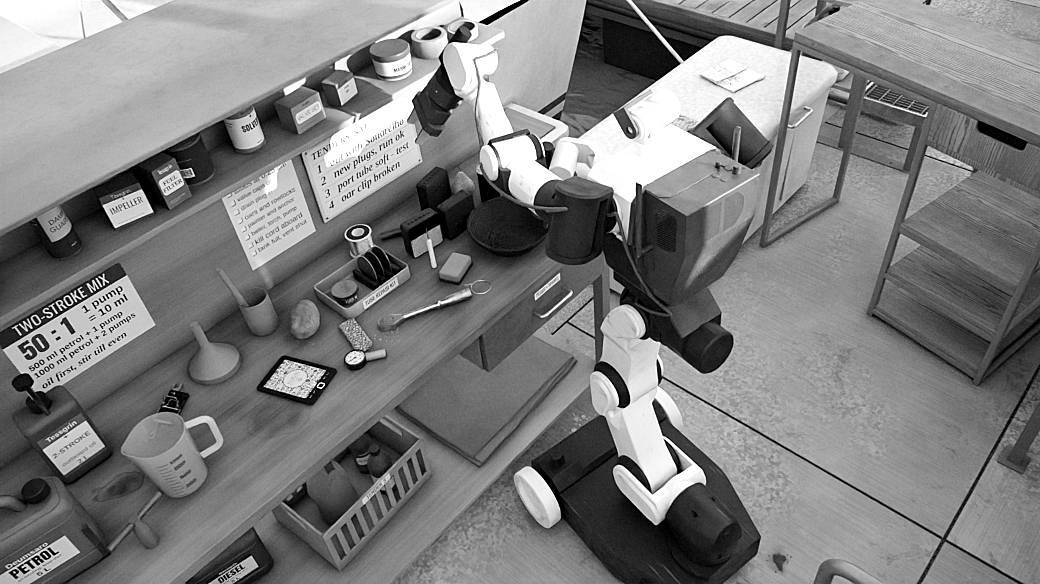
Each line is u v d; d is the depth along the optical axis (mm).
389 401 1885
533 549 2514
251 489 1733
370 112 1987
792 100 3179
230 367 1972
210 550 1638
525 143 1734
